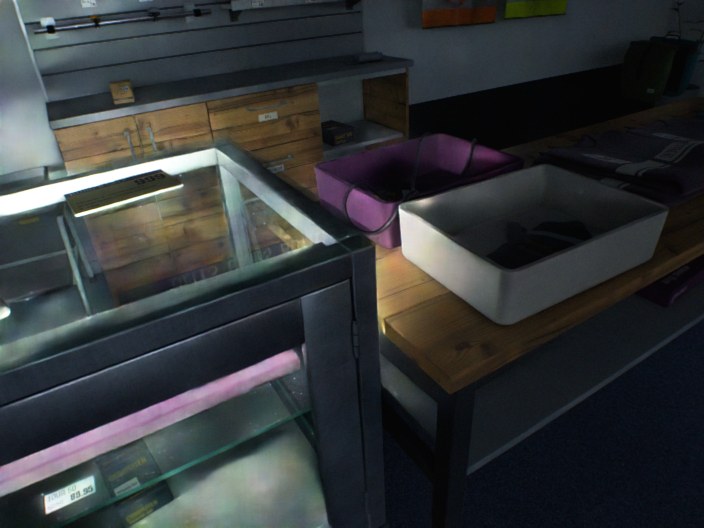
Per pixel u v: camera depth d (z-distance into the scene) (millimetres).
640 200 808
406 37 2823
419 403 955
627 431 1447
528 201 984
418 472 1376
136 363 433
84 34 1992
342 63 2379
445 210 883
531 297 676
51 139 2116
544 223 888
